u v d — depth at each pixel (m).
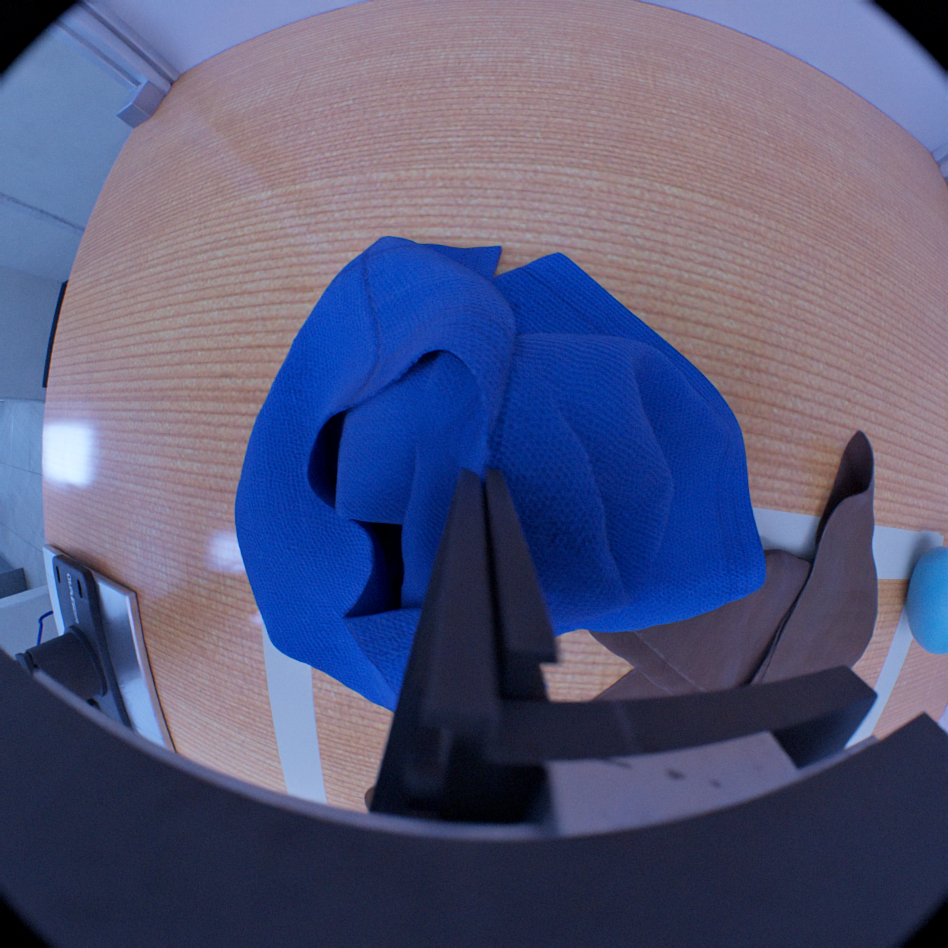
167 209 0.177
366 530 0.131
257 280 0.173
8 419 1.226
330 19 0.148
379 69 0.152
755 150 0.133
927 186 0.098
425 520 0.102
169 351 0.183
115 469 0.196
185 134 0.171
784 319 0.144
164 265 0.180
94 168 0.429
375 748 0.188
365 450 0.109
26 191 0.333
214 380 0.180
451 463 0.100
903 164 0.102
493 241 0.158
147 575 0.199
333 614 0.173
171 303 0.181
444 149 0.156
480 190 0.156
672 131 0.139
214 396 0.181
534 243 0.156
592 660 0.170
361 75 0.154
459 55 0.146
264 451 0.161
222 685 0.199
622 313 0.154
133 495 0.195
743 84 0.123
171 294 0.180
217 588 0.191
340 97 0.157
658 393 0.135
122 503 0.197
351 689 0.186
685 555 0.146
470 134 0.153
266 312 0.174
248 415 0.179
